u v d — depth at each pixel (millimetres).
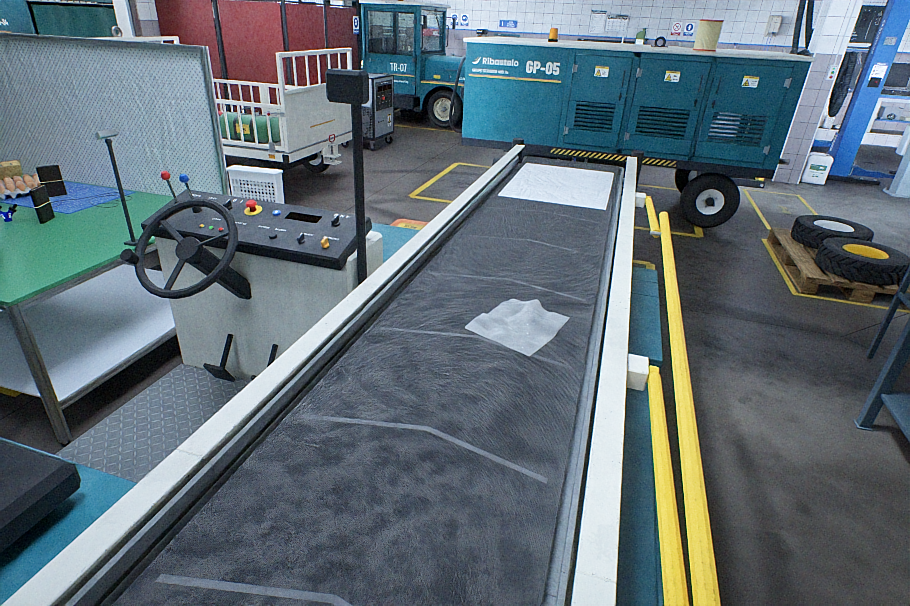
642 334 2065
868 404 2653
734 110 4750
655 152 5114
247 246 1812
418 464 1058
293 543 887
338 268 1742
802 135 6936
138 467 1740
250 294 1963
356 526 923
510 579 847
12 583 1023
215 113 2846
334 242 1785
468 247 2092
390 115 8062
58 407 2274
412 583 834
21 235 2563
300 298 1903
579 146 5304
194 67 2776
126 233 2643
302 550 877
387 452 1083
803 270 4132
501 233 2248
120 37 5839
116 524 845
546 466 1068
